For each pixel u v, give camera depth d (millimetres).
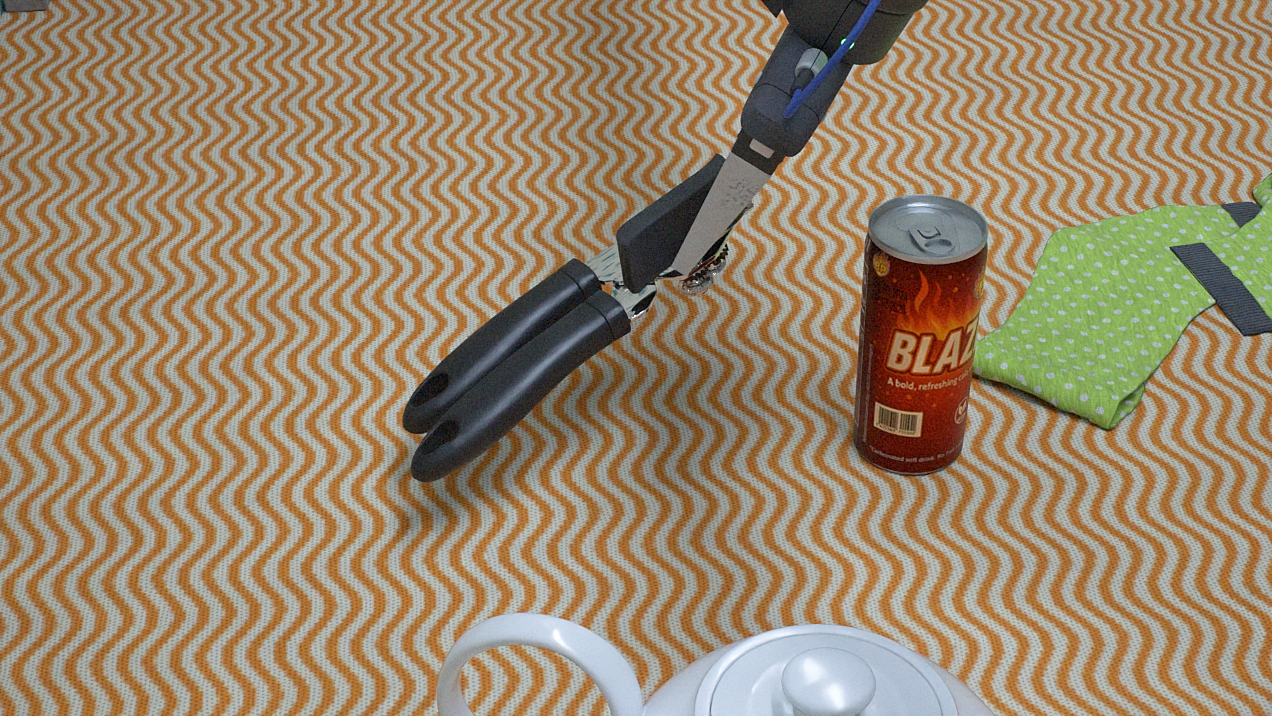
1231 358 1083
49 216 1186
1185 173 1226
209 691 893
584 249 1161
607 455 1019
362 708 885
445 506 989
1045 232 1176
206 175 1222
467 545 967
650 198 1203
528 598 939
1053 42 1353
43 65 1325
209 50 1341
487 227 1179
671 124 1269
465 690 894
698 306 1118
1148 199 1204
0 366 1075
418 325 1104
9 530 974
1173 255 1154
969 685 897
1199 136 1259
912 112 1281
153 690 893
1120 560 960
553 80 1312
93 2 1393
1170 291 1126
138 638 918
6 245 1163
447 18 1377
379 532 974
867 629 924
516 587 945
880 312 962
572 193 1207
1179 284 1131
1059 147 1249
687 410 1047
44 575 950
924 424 988
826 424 1039
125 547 965
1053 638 920
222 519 981
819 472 1009
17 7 1379
